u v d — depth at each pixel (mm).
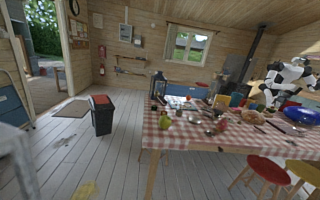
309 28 3106
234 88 3752
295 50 3311
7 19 1462
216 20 3312
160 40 3535
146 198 1118
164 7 3034
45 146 1547
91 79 3723
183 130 923
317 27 2971
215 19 3269
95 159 1469
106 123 1780
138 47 3543
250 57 3580
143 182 1305
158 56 3689
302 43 3193
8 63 1520
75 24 2688
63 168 1329
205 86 3758
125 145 1729
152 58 3696
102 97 1843
